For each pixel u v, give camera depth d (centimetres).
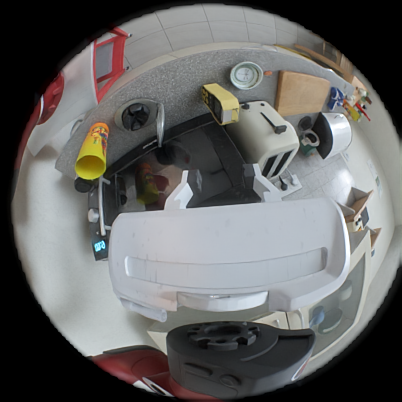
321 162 64.4
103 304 32.1
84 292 26.0
